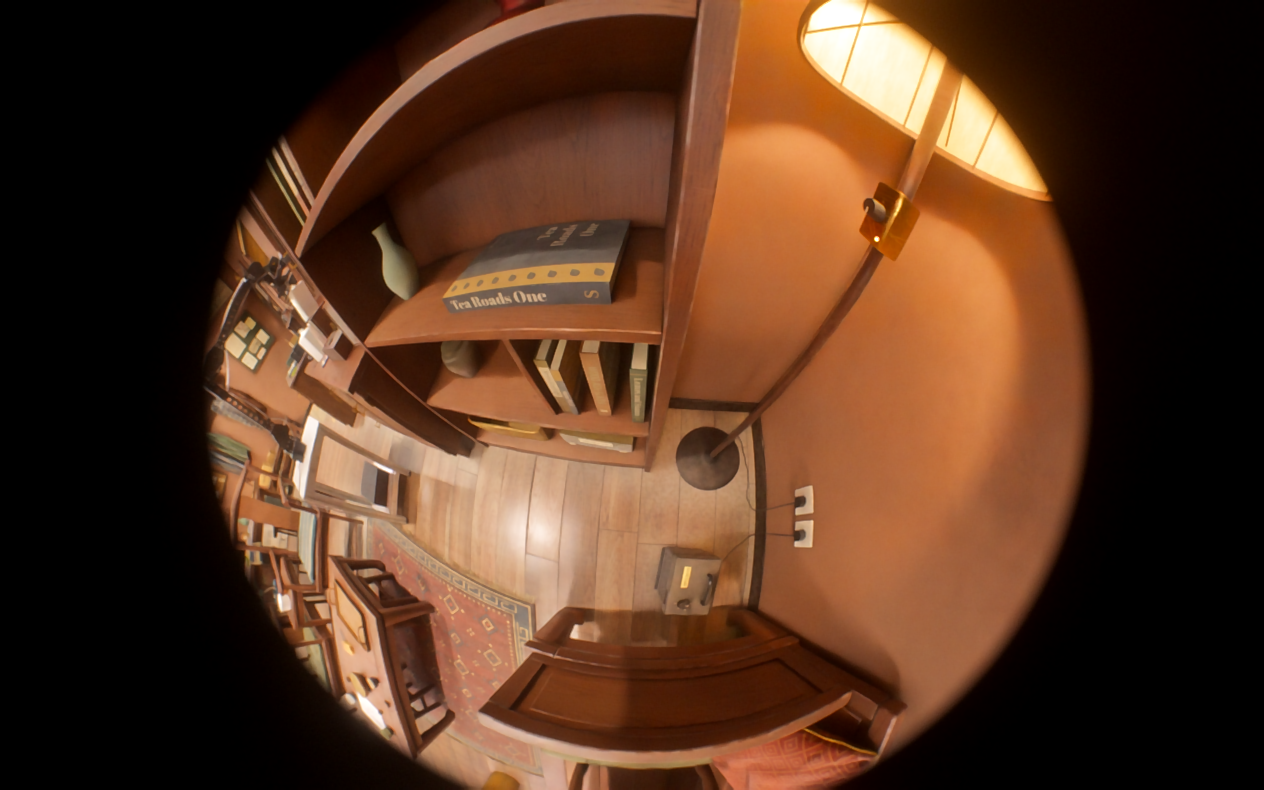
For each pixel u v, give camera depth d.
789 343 0.674
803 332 0.622
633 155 0.261
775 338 0.664
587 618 0.597
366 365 0.310
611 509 0.865
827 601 0.279
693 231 0.149
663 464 0.968
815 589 0.349
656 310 0.275
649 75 0.082
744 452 1.000
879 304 0.324
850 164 0.166
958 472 0.096
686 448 0.981
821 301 0.507
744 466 0.968
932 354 0.184
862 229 0.152
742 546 0.787
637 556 0.770
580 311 0.271
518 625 0.509
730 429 1.053
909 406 0.247
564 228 0.332
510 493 0.855
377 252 0.217
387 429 0.886
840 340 0.491
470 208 0.301
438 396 0.555
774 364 0.777
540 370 0.406
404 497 0.708
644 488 0.916
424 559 0.556
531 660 0.207
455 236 0.352
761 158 0.238
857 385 0.423
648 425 0.555
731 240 0.418
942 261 0.112
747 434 1.043
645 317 0.269
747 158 0.247
